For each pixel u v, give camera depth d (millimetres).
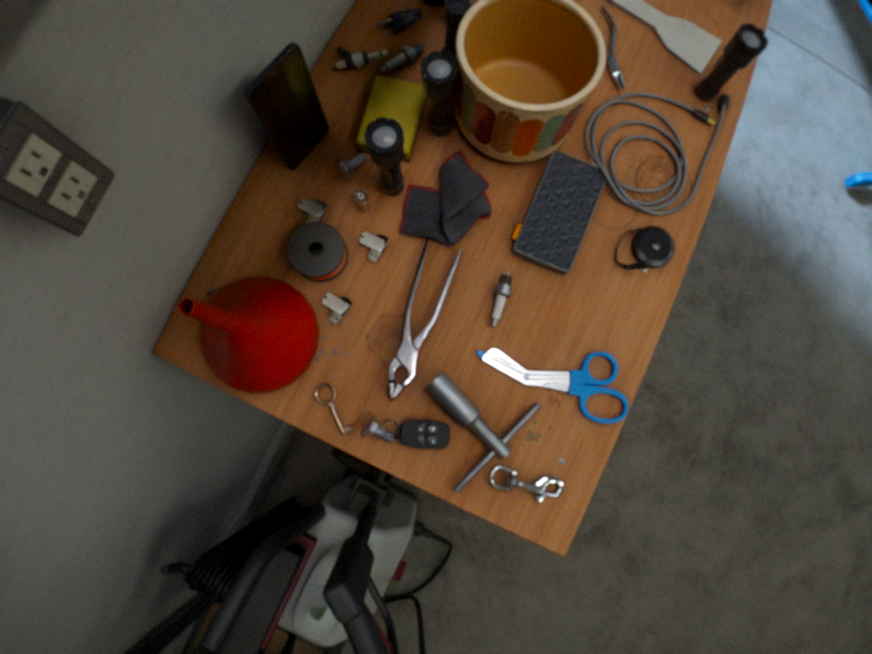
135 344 532
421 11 623
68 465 498
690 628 1336
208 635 540
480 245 583
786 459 1396
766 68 1560
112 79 342
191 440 788
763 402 1417
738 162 1512
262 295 522
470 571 1357
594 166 579
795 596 1345
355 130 600
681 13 627
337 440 554
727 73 546
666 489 1386
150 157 425
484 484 549
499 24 528
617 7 626
